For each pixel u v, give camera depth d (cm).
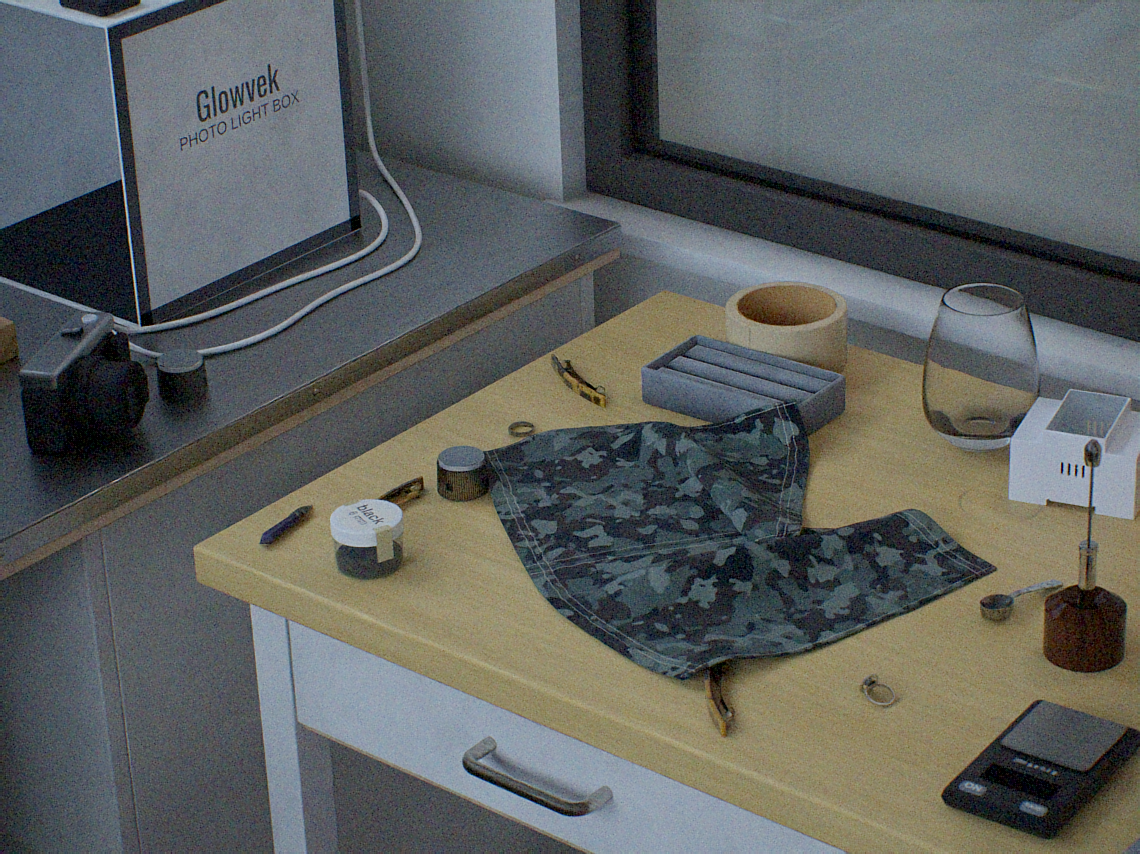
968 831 169.8
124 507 206.4
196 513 216.9
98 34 249.0
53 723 219.7
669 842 187.9
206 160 228.0
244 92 229.3
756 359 222.5
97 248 241.6
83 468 206.7
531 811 195.7
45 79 245.7
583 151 261.7
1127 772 174.8
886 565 197.4
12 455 208.9
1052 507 204.8
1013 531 201.9
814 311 229.0
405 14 265.3
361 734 204.7
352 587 198.2
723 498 203.2
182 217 227.5
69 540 203.0
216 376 219.6
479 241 241.2
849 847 173.0
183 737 222.3
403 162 257.8
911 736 179.1
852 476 210.1
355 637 196.1
